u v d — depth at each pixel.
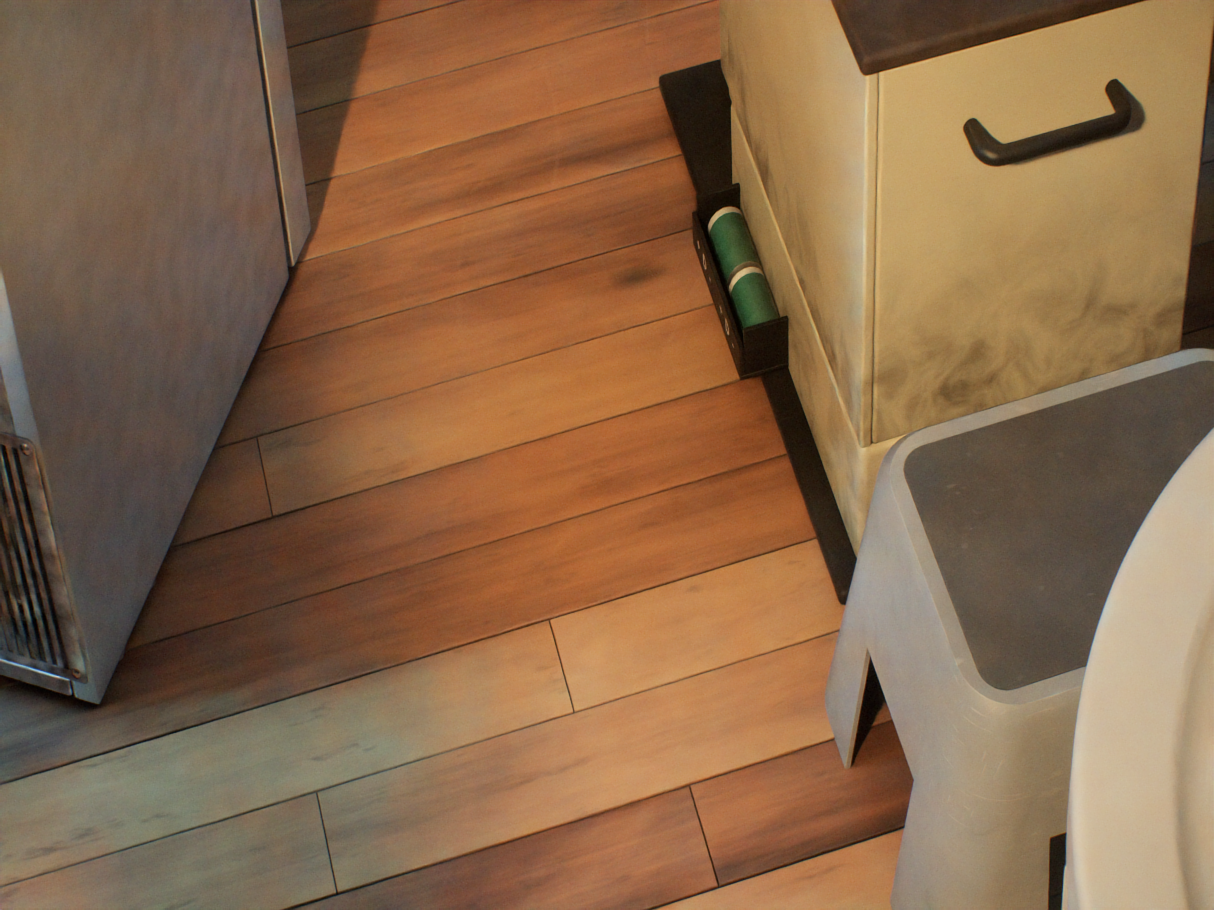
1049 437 1.995
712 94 2.525
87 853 2.111
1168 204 2.060
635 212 2.473
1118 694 1.249
